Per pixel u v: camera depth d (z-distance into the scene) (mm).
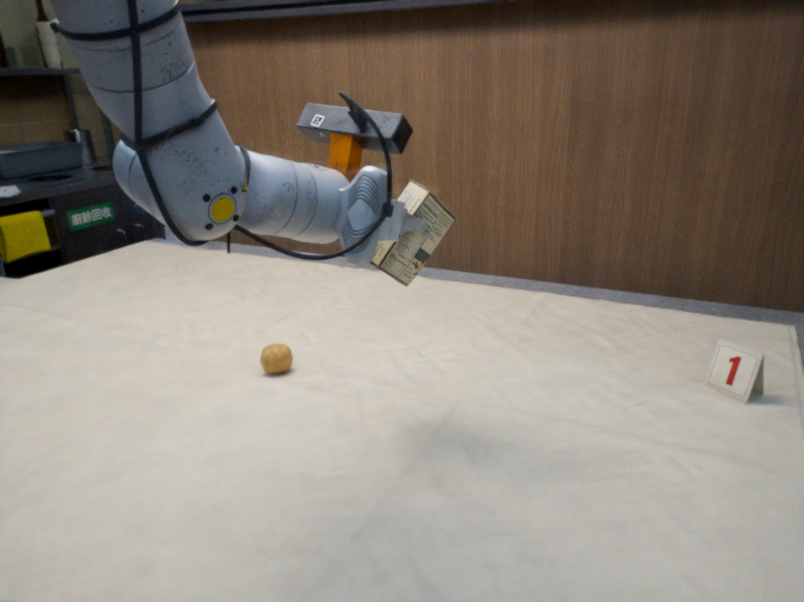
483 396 906
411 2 1257
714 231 1183
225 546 640
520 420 840
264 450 796
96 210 2466
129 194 479
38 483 750
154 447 811
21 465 785
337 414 872
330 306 1263
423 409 877
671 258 1233
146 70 386
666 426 821
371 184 570
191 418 875
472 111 1314
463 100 1315
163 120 410
